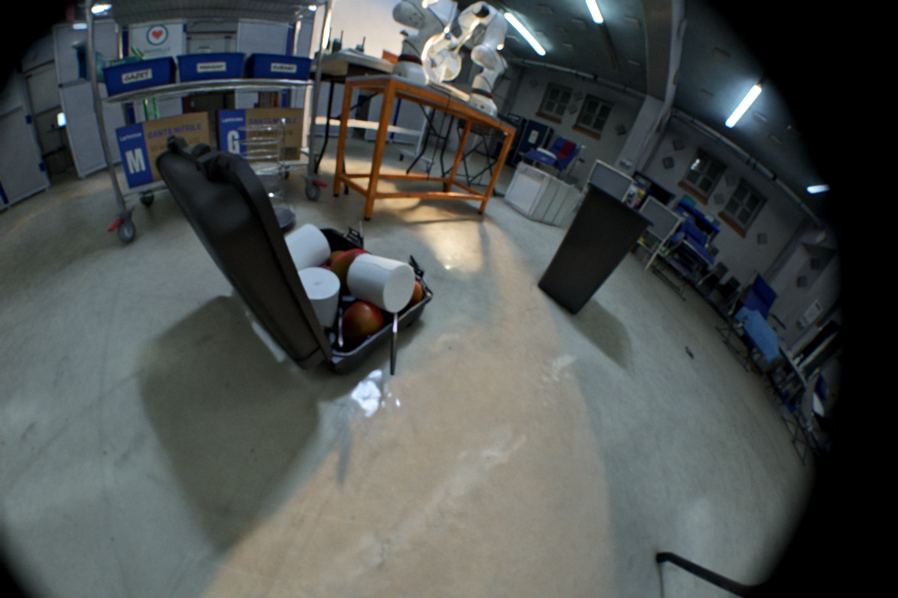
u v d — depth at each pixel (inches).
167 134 23.38
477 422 19.77
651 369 31.38
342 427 17.43
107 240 26.32
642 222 22.41
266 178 53.62
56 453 8.00
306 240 21.13
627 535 12.69
